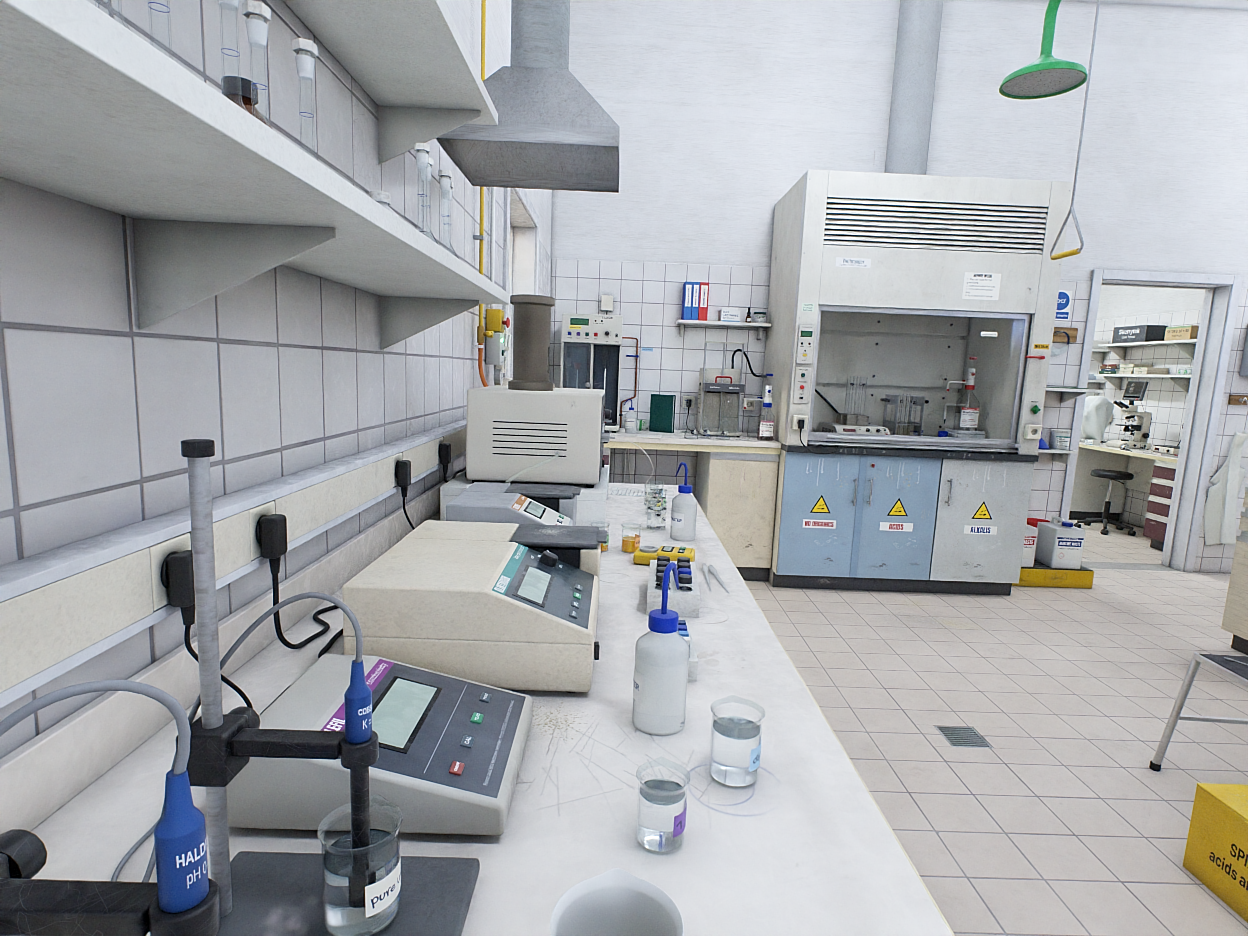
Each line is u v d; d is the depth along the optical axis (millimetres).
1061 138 4645
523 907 516
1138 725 2723
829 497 4159
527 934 491
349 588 819
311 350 1098
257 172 494
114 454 675
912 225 3919
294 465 1055
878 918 519
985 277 3961
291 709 637
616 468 4941
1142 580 4818
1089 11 4528
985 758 2436
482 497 1301
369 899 457
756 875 559
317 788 571
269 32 933
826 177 3868
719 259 4739
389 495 1368
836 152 4642
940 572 4237
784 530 4186
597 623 1099
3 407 552
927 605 4087
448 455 1738
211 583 443
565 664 836
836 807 652
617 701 843
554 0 1588
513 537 1078
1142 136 4648
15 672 518
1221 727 2737
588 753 726
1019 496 4170
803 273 3945
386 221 695
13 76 336
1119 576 4897
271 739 456
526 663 835
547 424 1691
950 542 4209
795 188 4127
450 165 1917
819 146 4636
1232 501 4941
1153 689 3058
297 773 568
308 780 569
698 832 608
